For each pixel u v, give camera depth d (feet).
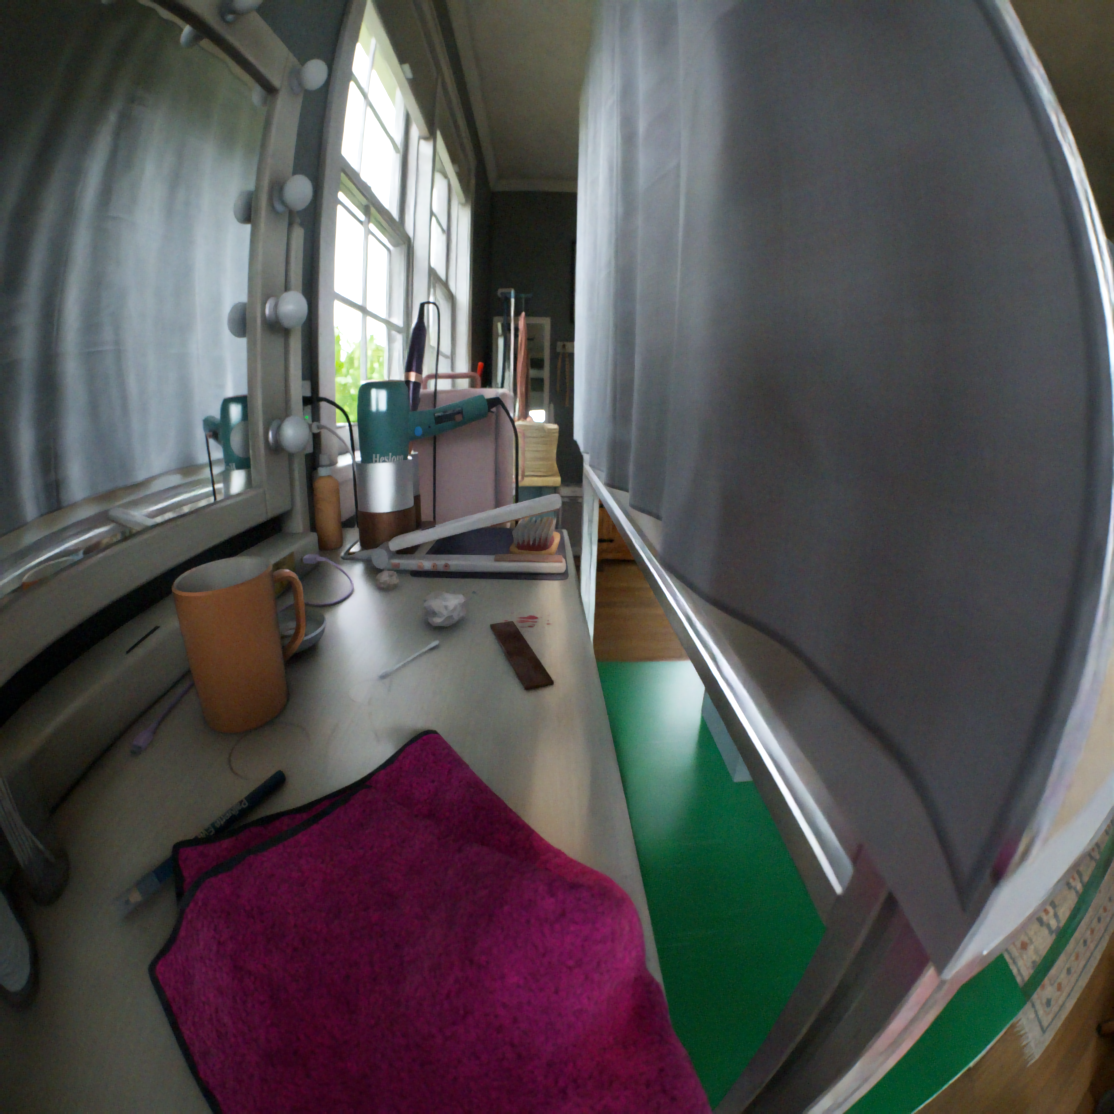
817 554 0.469
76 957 0.284
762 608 0.572
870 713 0.373
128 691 0.851
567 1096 0.363
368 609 1.644
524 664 1.304
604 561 11.522
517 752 0.976
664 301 1.048
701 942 2.172
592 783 0.893
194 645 0.848
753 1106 0.514
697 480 0.680
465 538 2.566
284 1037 0.348
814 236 0.404
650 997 0.466
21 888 0.273
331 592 1.782
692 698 4.491
